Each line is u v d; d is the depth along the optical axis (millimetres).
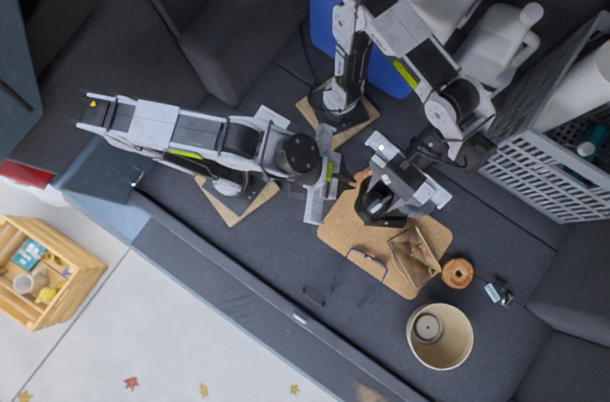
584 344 822
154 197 962
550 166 764
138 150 600
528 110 761
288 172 500
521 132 723
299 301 931
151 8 649
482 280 940
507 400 903
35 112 541
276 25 909
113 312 1510
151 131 523
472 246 951
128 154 831
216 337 1500
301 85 1005
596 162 971
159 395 1470
